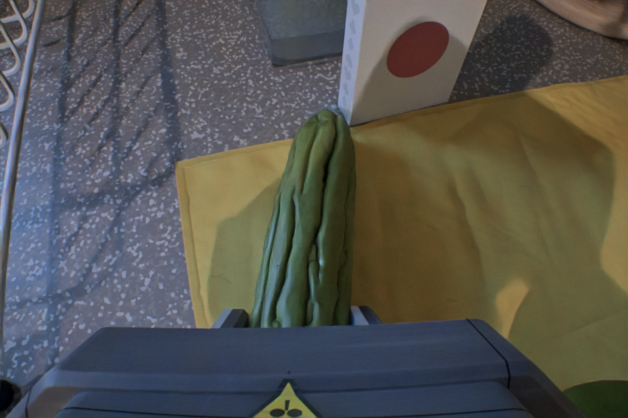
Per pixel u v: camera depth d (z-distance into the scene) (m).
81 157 0.216
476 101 0.239
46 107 0.235
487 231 0.194
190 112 0.233
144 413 0.061
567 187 0.208
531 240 0.192
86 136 0.223
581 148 0.223
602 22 0.270
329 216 0.156
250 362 0.074
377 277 0.182
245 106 0.235
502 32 0.278
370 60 0.189
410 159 0.216
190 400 0.065
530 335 0.168
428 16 0.177
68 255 0.186
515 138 0.225
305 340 0.084
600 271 0.183
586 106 0.240
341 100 0.226
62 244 0.189
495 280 0.181
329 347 0.080
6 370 0.158
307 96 0.240
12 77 0.250
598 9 0.273
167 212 0.199
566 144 0.223
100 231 0.193
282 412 0.062
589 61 0.265
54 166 0.213
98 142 0.221
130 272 0.182
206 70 0.251
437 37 0.190
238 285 0.180
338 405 0.064
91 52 0.261
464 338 0.082
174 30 0.272
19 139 0.194
